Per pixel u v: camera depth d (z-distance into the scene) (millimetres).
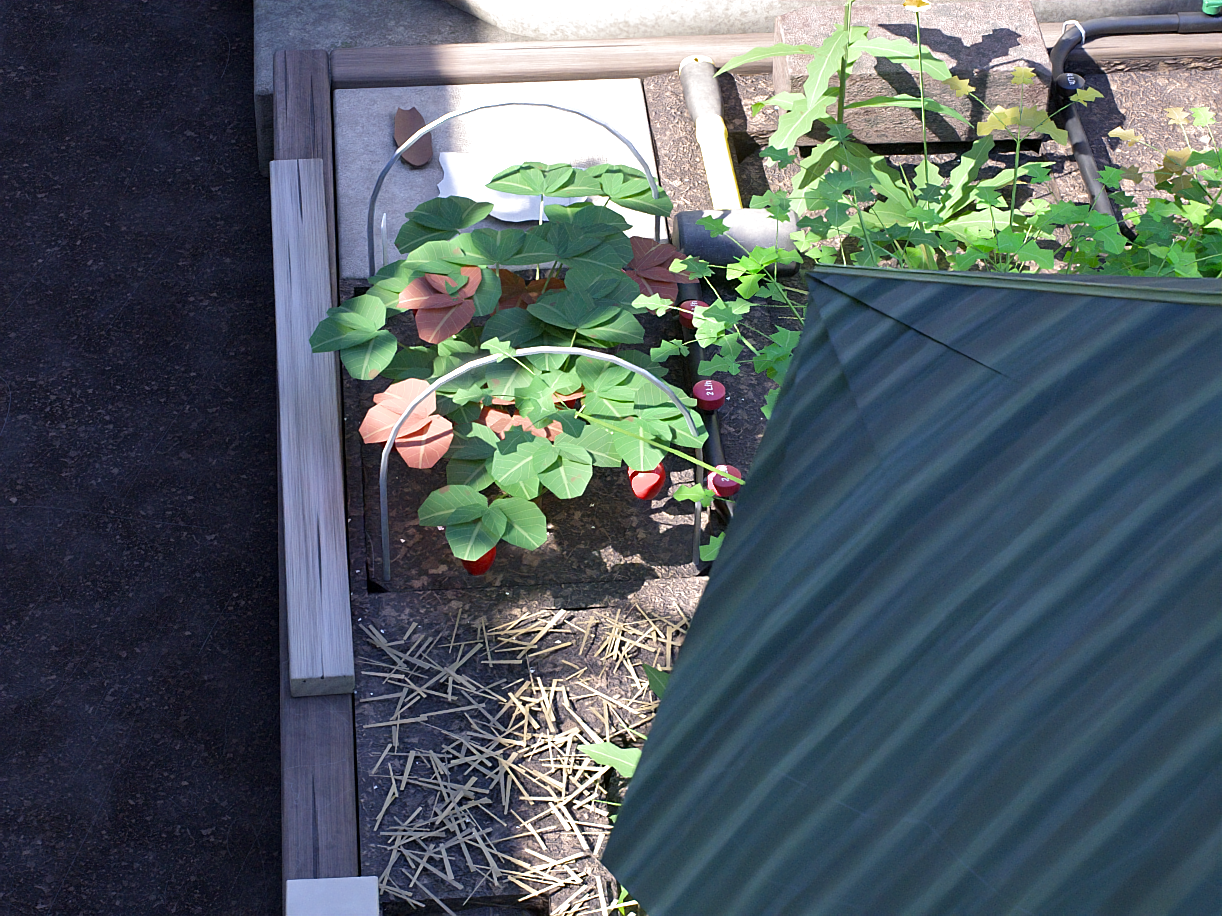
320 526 2233
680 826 355
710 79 2687
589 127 2675
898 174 2601
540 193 2410
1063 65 2742
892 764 341
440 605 2218
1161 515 361
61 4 3065
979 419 398
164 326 2678
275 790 2265
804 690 363
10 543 2464
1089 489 372
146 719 2318
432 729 2126
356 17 2874
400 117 2672
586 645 2187
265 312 2696
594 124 2678
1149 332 404
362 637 2192
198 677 2353
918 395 409
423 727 2127
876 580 375
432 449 2179
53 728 2309
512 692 2156
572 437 2181
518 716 2136
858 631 368
